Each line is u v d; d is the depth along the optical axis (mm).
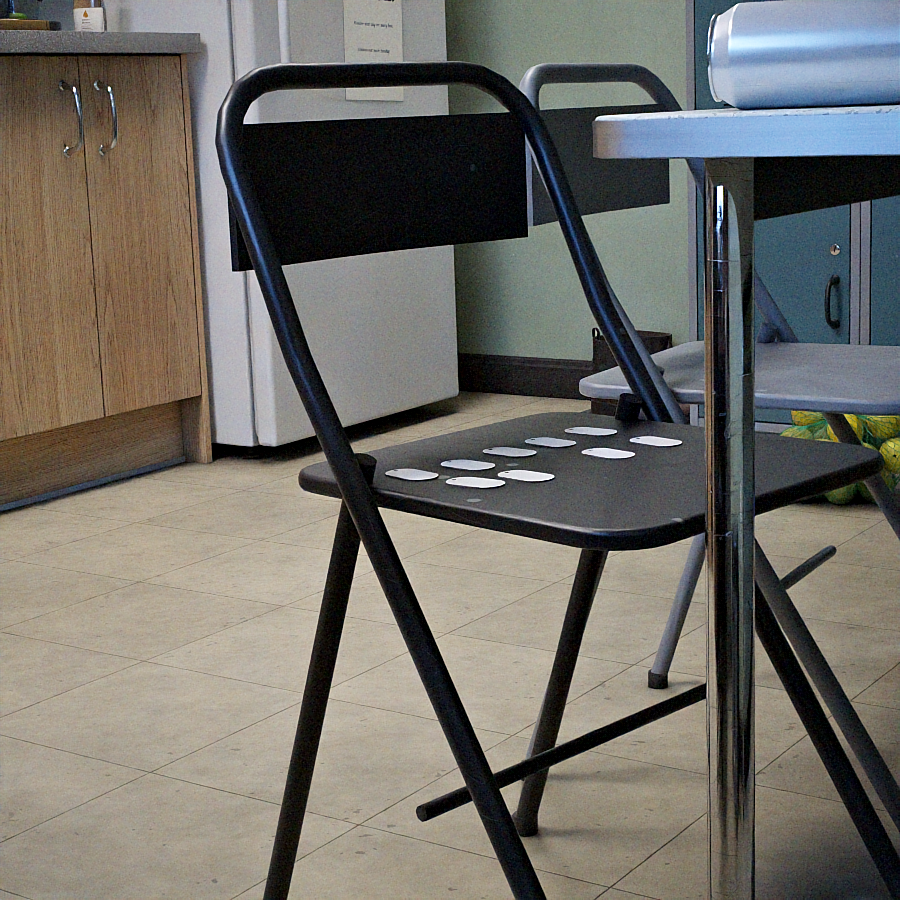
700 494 1327
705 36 3597
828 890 1682
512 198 1693
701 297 3706
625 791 1939
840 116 980
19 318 3354
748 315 1112
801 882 1701
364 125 1568
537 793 1813
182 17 3696
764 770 1984
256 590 2804
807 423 3295
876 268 3479
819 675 1747
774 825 1835
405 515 3276
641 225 4279
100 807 1949
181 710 2255
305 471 1464
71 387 3478
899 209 3431
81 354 3493
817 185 1199
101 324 3532
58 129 3398
